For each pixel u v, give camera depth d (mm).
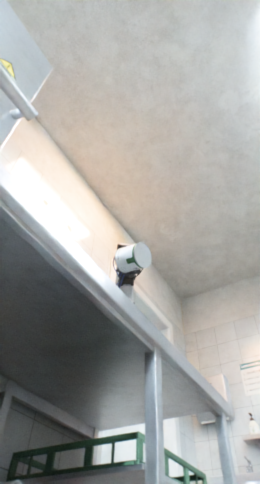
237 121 2419
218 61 2159
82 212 2555
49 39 2109
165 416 1526
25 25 2062
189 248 3284
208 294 3682
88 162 2689
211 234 3153
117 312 942
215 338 3283
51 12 2012
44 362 1222
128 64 2190
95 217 2717
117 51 2141
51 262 792
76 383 1329
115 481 923
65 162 2612
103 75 2242
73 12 2008
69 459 1542
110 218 2967
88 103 2371
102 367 1231
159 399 953
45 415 1442
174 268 3483
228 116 2397
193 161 2649
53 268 877
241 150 2570
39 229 744
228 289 3585
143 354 1157
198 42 2090
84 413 1536
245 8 1965
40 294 953
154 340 1035
